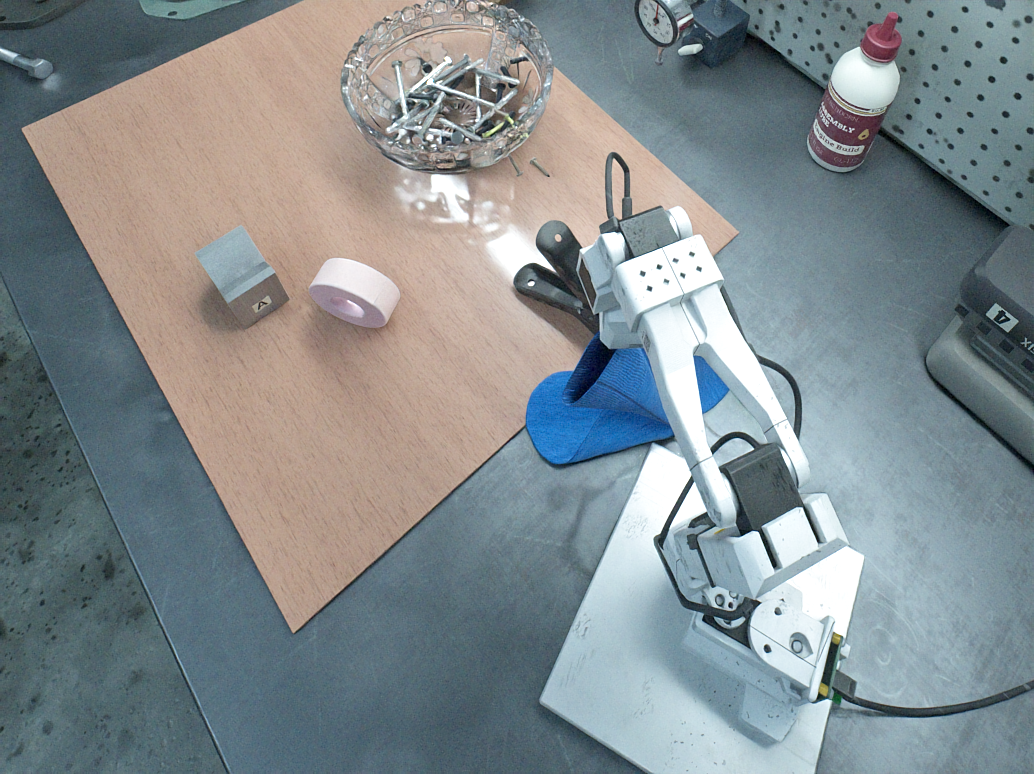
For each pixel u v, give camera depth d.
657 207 0.453
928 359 0.678
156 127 0.787
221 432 0.600
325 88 0.839
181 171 0.754
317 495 0.576
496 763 0.487
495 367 0.651
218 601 0.531
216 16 0.903
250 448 0.594
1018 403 0.624
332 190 0.754
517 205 0.760
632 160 0.809
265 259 0.700
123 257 0.689
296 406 0.617
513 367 0.653
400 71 0.809
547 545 0.570
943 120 0.778
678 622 0.537
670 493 0.592
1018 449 0.634
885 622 0.555
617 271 0.422
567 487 0.597
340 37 0.892
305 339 0.654
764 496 0.369
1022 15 0.660
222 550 0.551
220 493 0.572
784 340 0.693
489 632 0.532
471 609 0.540
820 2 0.826
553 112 0.843
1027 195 0.746
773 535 0.354
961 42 0.718
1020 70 0.686
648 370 0.587
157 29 0.882
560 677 0.512
